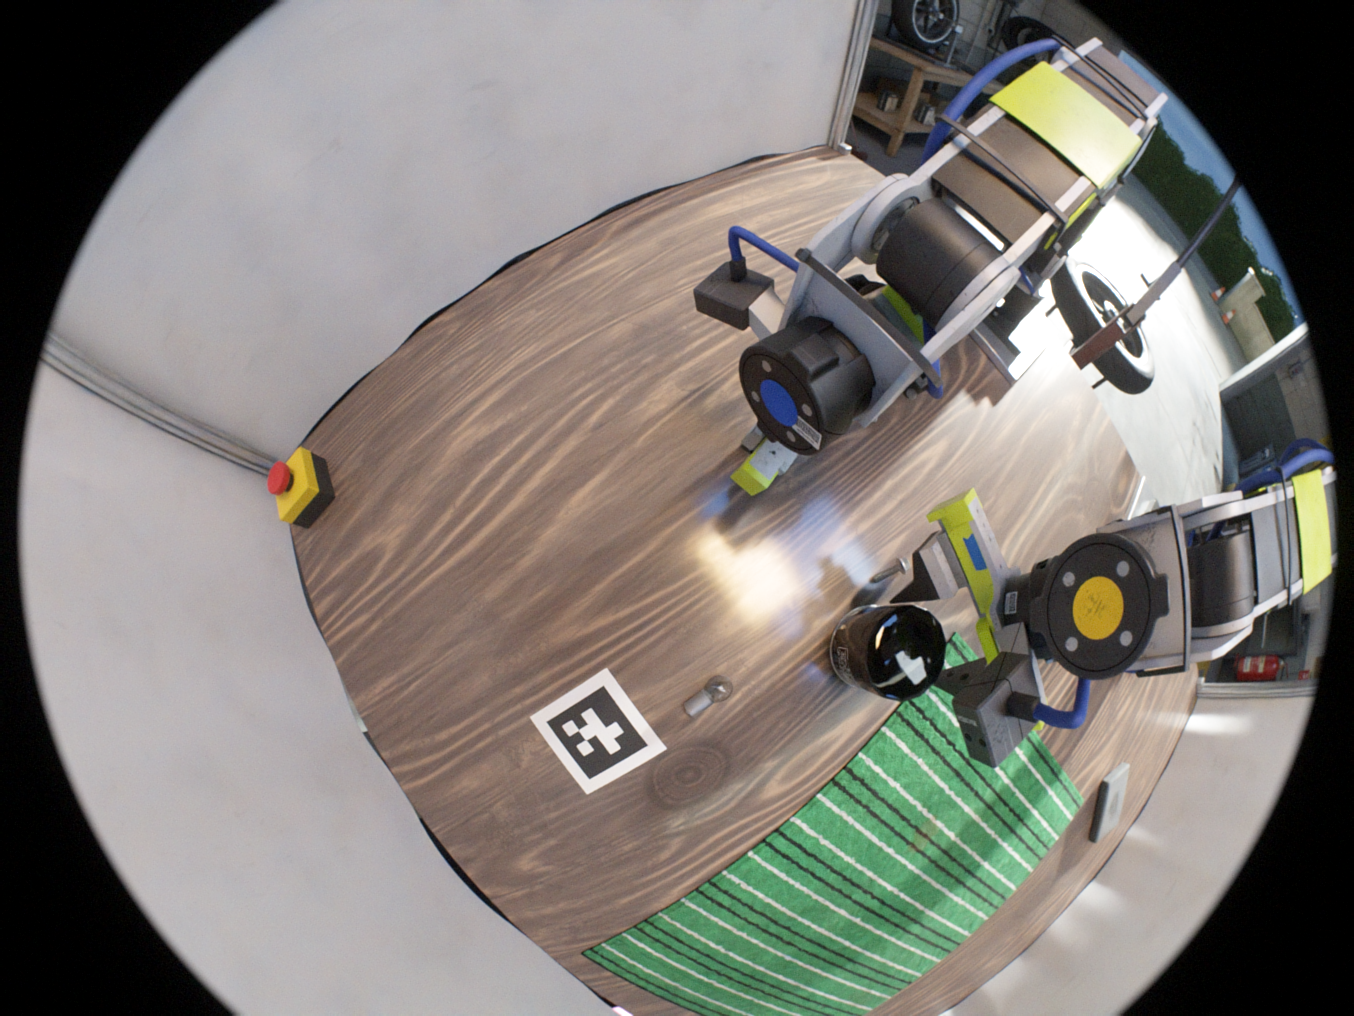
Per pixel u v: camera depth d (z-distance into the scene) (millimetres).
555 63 223
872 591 366
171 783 80
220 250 148
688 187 483
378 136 191
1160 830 178
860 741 338
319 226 228
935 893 284
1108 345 678
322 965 86
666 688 356
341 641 370
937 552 237
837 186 484
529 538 386
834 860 308
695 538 381
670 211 471
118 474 114
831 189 481
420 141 229
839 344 176
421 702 356
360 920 161
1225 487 1056
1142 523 103
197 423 241
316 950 95
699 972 278
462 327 442
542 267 456
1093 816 277
